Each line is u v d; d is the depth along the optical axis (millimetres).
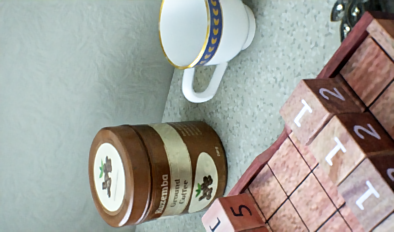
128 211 398
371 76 266
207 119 461
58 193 505
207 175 428
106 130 420
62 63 441
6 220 489
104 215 431
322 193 296
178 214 437
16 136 451
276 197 327
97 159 439
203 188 429
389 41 258
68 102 462
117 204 413
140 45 472
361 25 270
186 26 424
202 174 425
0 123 438
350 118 258
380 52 261
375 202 238
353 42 275
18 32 408
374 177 238
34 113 450
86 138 491
